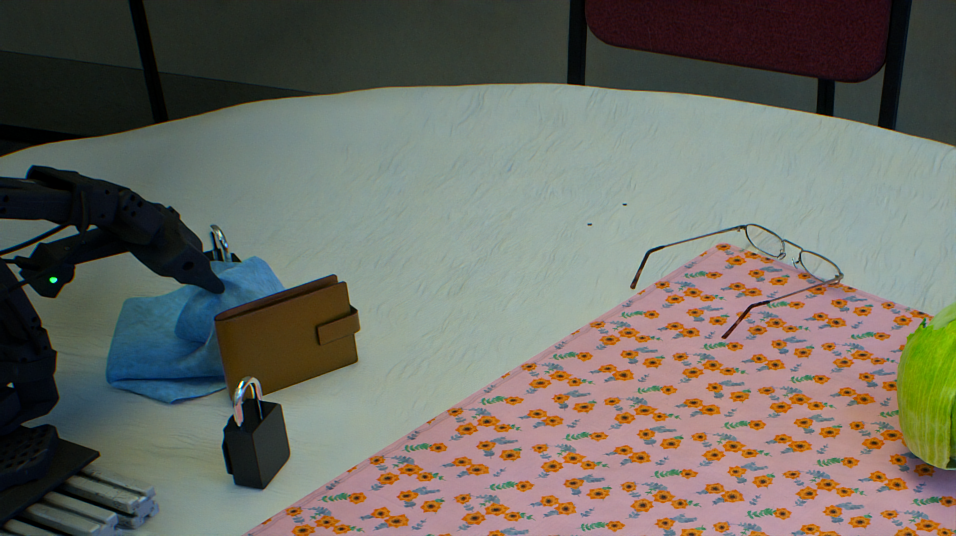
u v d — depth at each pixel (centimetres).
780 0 255.3
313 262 190.5
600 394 172.9
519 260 190.8
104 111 348.2
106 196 155.9
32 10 337.7
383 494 161.7
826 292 186.1
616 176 203.9
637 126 211.8
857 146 206.4
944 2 290.0
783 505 160.5
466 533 157.7
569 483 162.8
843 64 257.1
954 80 298.0
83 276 188.5
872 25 253.2
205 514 159.7
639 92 215.0
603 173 204.4
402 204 199.3
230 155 206.3
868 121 306.8
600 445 167.0
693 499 161.2
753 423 169.5
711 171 204.7
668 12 261.5
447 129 210.9
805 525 158.5
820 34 255.9
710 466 164.7
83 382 174.5
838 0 252.8
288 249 192.4
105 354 178.0
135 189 201.3
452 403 172.0
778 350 178.3
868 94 303.6
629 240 193.7
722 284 187.2
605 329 181.1
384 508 160.2
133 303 182.1
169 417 170.3
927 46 295.5
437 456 165.8
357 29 321.8
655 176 203.8
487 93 215.0
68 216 153.3
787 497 161.4
